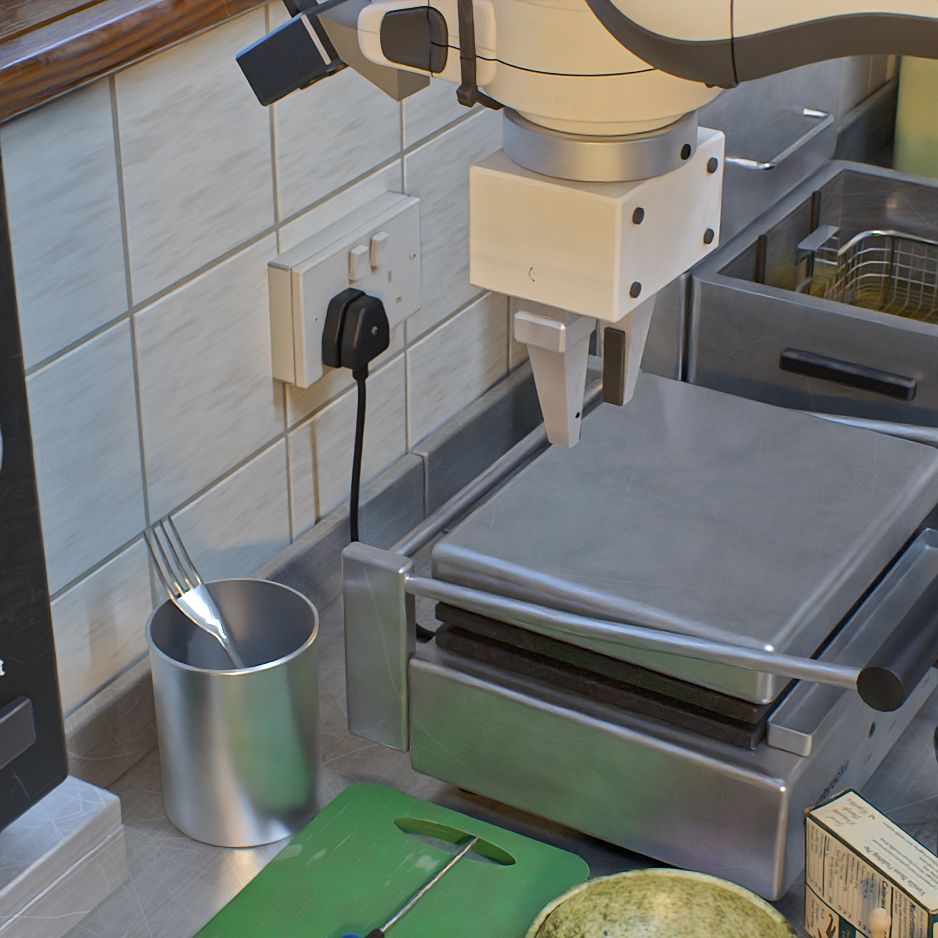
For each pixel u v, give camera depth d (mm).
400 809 1358
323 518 1601
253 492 1510
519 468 1753
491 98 795
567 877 1302
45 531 1321
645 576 1283
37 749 668
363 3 856
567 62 754
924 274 1773
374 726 1377
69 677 1381
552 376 827
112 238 1306
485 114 1656
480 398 1727
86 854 700
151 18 1233
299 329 1463
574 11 745
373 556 1321
